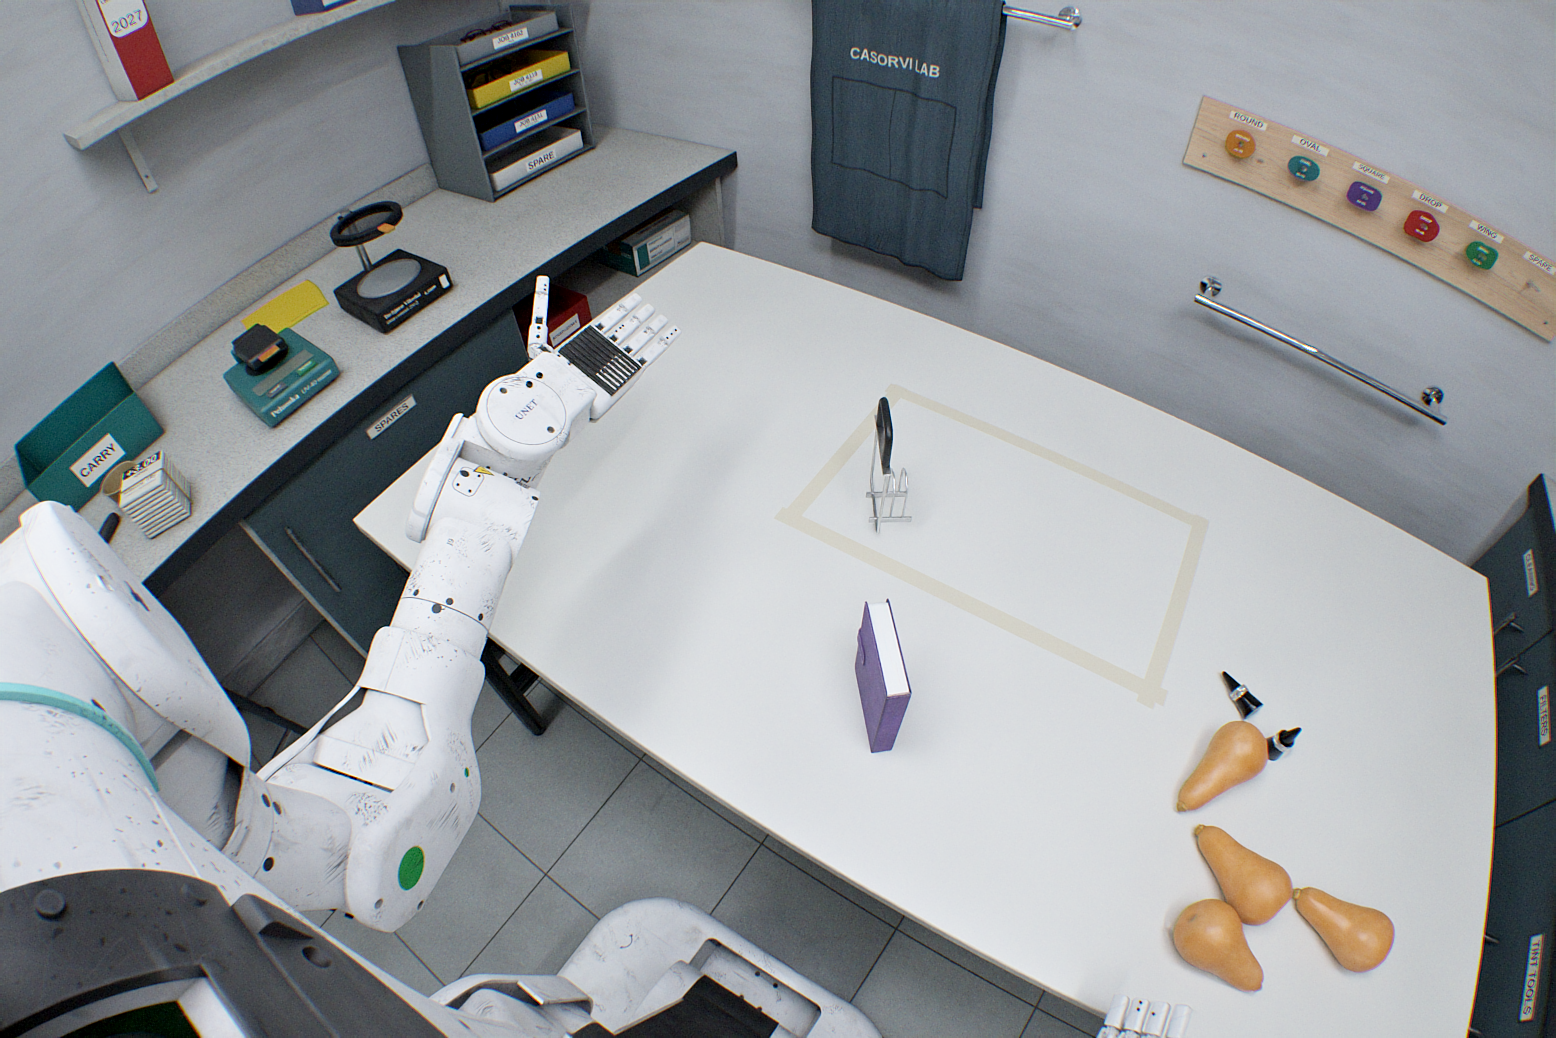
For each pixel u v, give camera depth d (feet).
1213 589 2.640
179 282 3.397
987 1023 3.689
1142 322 3.974
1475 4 1.702
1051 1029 3.626
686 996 2.410
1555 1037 1.172
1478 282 2.445
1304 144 2.655
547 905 4.193
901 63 3.458
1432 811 1.947
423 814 1.298
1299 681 2.352
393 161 4.354
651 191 4.439
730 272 4.096
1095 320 4.174
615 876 4.339
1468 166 2.181
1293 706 2.288
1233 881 1.799
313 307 3.762
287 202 3.812
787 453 3.136
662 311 3.850
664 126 5.056
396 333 3.509
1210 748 2.109
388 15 3.682
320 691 5.140
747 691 2.424
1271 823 2.017
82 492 2.735
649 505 2.958
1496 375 2.658
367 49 3.705
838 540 2.830
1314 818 2.007
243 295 3.795
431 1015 0.588
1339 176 2.639
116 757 0.402
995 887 1.975
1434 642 2.406
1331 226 2.856
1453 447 3.068
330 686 5.174
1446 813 1.931
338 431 3.169
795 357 3.564
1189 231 3.400
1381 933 1.545
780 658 2.504
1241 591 2.628
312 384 3.138
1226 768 2.008
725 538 2.844
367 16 3.564
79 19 2.084
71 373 2.972
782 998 3.280
